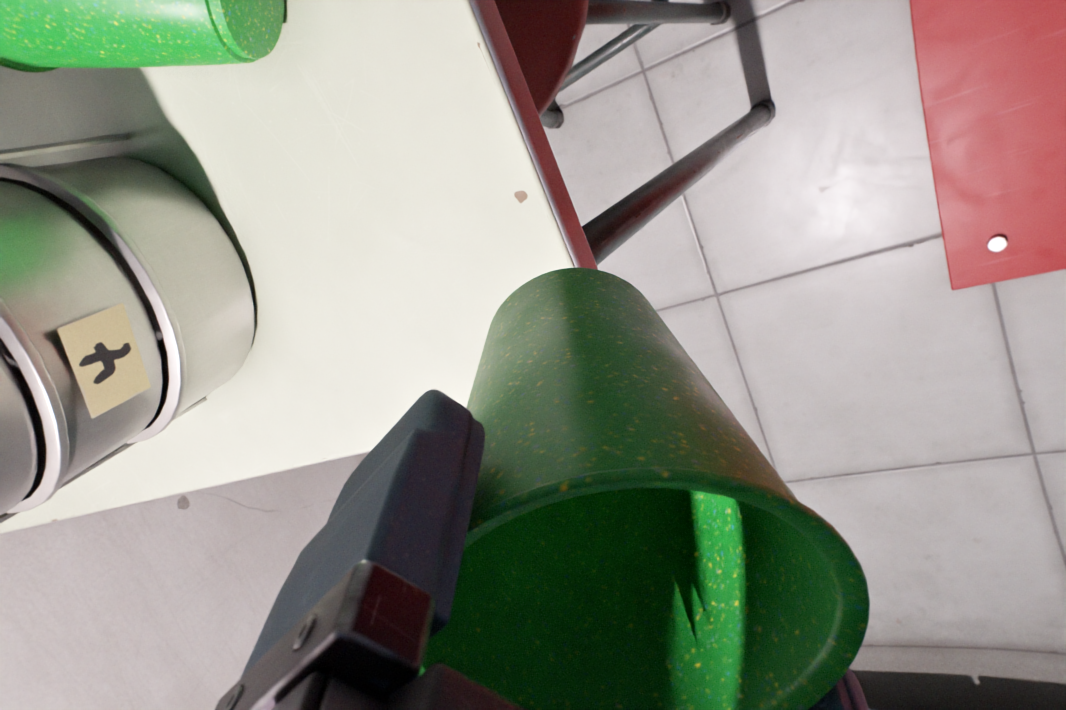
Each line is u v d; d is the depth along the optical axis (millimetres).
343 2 305
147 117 373
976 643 1147
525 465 123
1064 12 798
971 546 1083
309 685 82
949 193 893
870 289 986
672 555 183
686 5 810
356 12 304
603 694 166
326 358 395
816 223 977
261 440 446
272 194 362
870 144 914
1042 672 1127
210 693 819
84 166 357
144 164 375
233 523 882
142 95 368
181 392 359
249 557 892
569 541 194
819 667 141
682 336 1120
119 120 381
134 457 506
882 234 952
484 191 316
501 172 309
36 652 693
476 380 178
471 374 361
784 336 1058
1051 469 997
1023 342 943
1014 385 969
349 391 399
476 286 338
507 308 196
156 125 372
